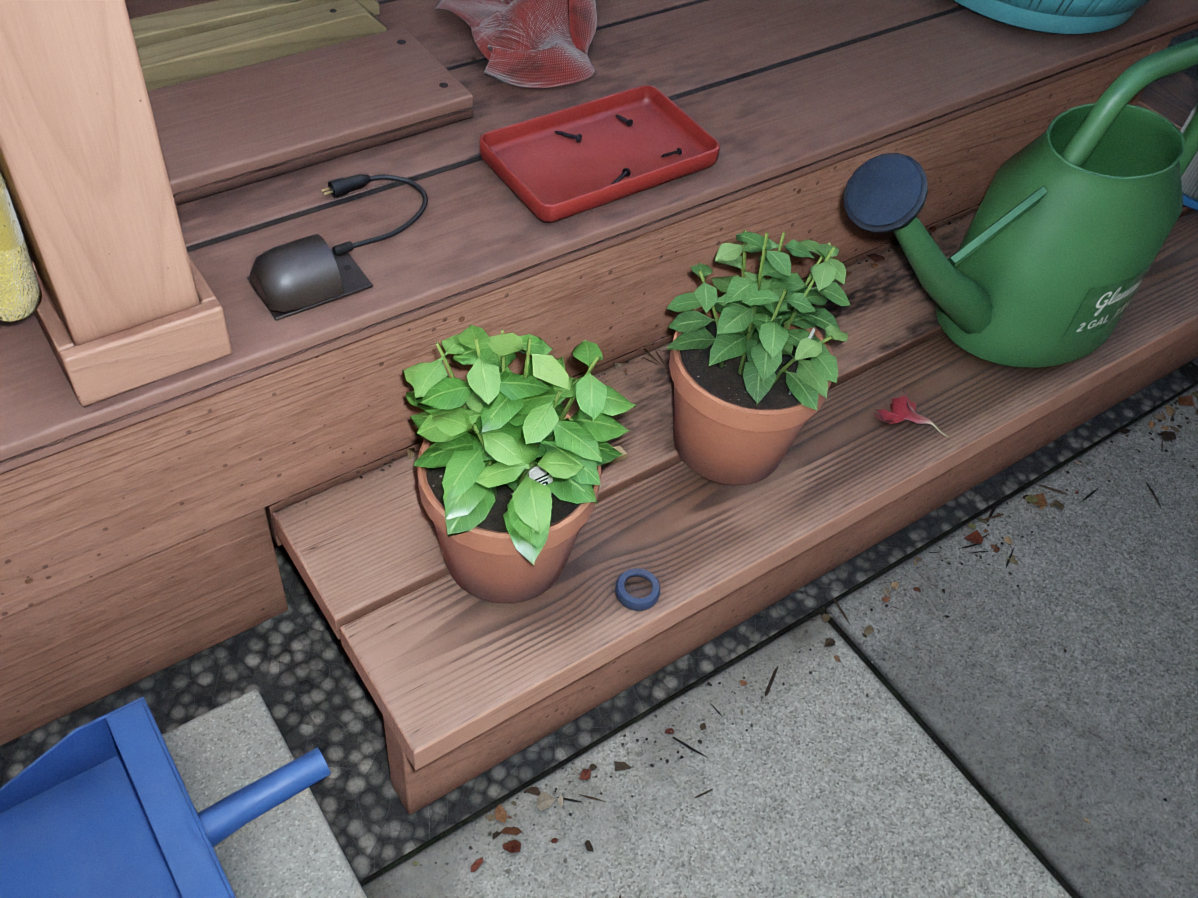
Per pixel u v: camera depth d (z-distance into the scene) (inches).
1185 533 53.05
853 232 49.90
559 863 40.20
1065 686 46.97
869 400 45.93
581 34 45.20
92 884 37.34
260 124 38.65
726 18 48.35
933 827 42.41
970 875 41.34
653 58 45.69
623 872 40.21
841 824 42.14
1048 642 48.32
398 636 36.82
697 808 42.01
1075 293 44.57
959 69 47.42
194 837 35.92
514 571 35.70
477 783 41.95
